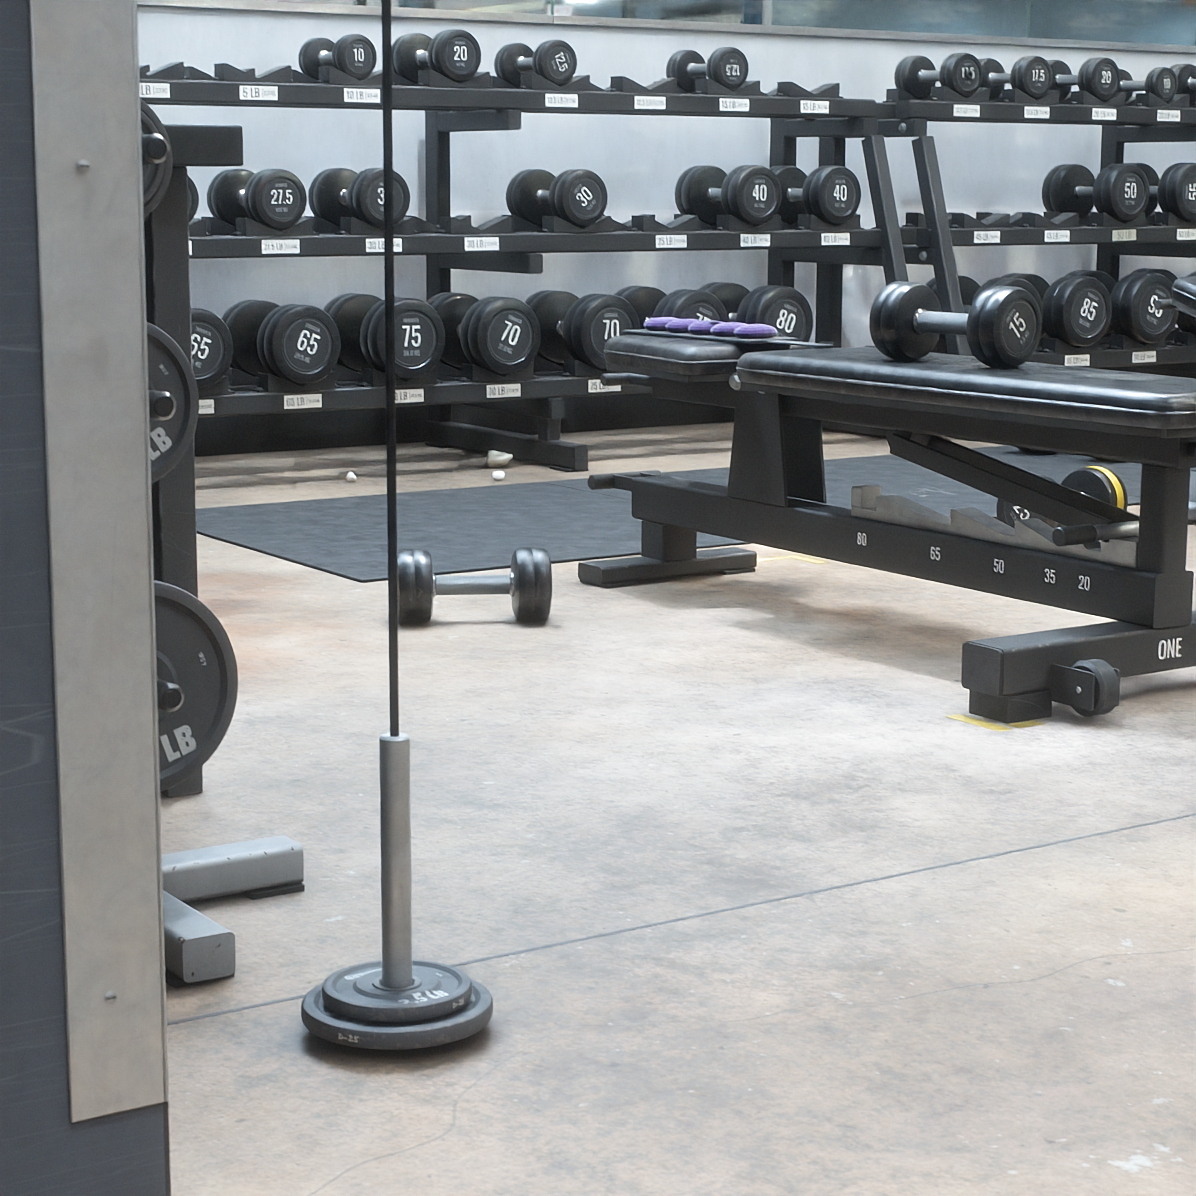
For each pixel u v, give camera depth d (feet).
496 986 6.916
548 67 19.544
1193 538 15.622
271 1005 6.749
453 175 20.908
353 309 18.821
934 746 9.864
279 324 17.702
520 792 9.099
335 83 18.485
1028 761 9.616
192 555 8.902
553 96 19.580
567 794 9.072
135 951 5.090
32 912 4.957
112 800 5.009
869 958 7.178
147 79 17.643
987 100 22.182
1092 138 25.062
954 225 21.855
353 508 16.727
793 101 20.942
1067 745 9.891
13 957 4.948
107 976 5.062
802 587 13.688
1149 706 10.630
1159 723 10.299
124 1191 5.170
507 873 8.039
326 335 17.926
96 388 4.856
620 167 21.857
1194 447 10.510
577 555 14.687
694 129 22.249
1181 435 10.277
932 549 11.885
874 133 21.428
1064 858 8.244
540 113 21.304
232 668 7.310
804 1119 5.948
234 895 7.780
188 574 8.904
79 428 4.848
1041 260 24.915
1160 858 8.249
